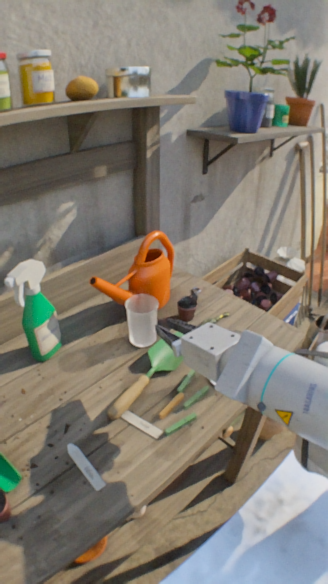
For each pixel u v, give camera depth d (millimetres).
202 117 1093
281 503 547
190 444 594
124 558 852
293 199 1932
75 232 932
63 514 477
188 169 1156
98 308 941
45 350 754
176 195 1169
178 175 1133
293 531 498
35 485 517
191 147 1119
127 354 793
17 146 706
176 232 1257
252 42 1099
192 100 790
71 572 805
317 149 1930
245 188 1482
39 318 711
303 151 1693
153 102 710
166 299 945
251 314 915
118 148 877
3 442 585
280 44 858
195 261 1429
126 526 941
